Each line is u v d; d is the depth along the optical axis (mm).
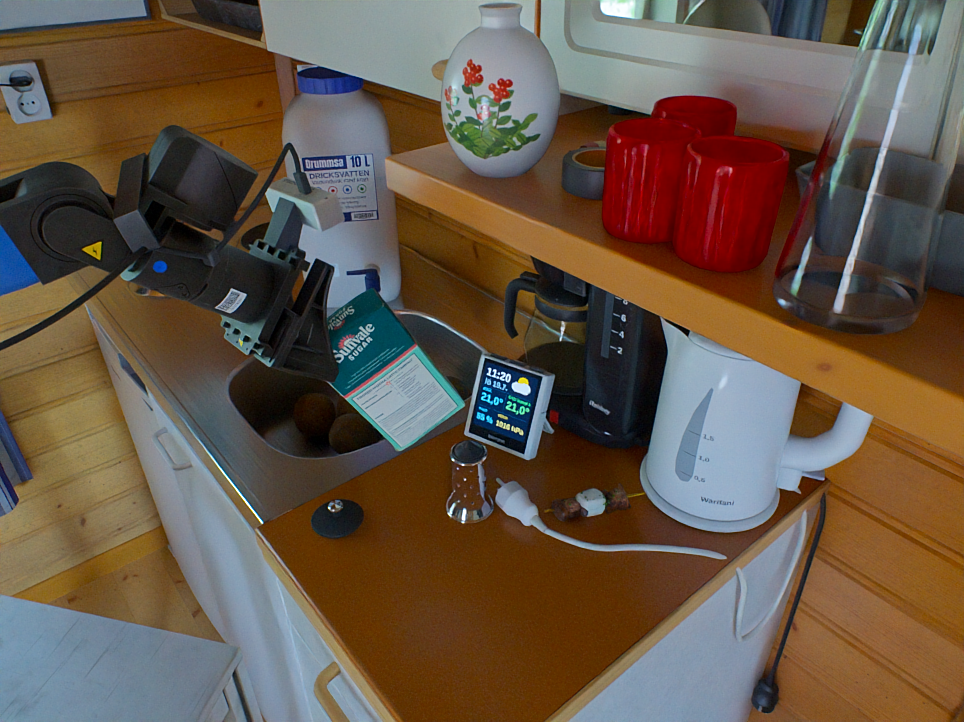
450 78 466
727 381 748
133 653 765
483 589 782
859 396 309
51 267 490
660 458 856
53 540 1821
